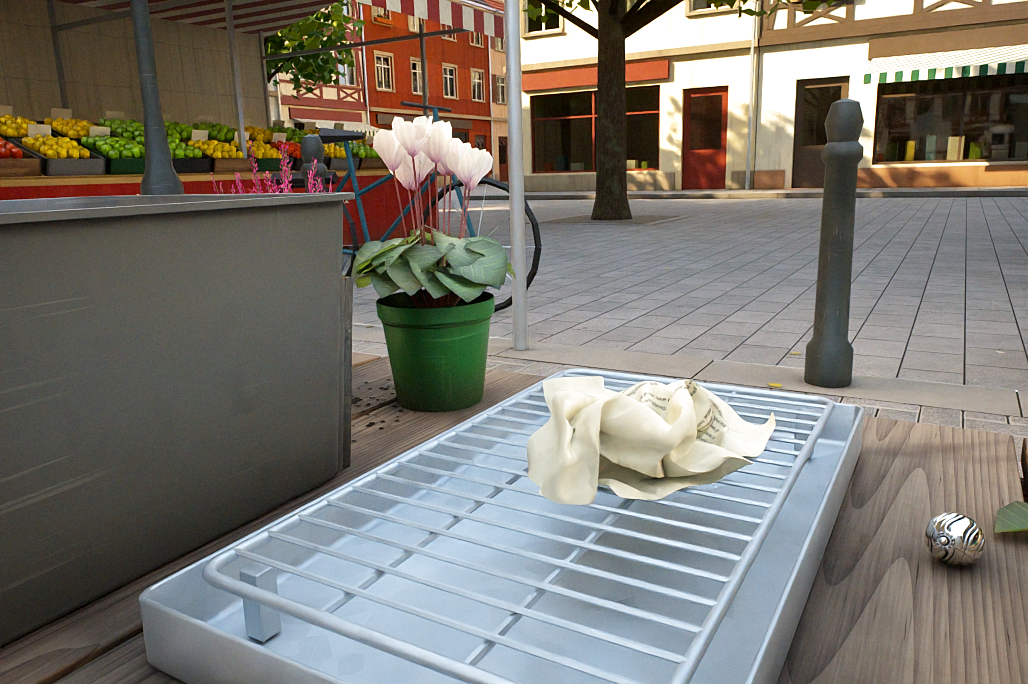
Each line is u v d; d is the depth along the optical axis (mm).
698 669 320
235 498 458
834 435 569
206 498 439
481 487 511
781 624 306
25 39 6867
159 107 4050
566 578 394
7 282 329
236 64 5955
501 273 652
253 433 463
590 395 422
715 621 285
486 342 698
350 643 345
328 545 431
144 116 4036
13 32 6777
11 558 348
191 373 418
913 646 336
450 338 661
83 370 364
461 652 336
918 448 565
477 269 646
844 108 2334
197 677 316
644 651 270
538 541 434
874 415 2231
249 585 319
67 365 357
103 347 371
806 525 444
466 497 402
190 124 8394
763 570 396
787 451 451
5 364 333
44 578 362
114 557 393
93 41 7396
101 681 328
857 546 424
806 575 358
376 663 330
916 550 418
